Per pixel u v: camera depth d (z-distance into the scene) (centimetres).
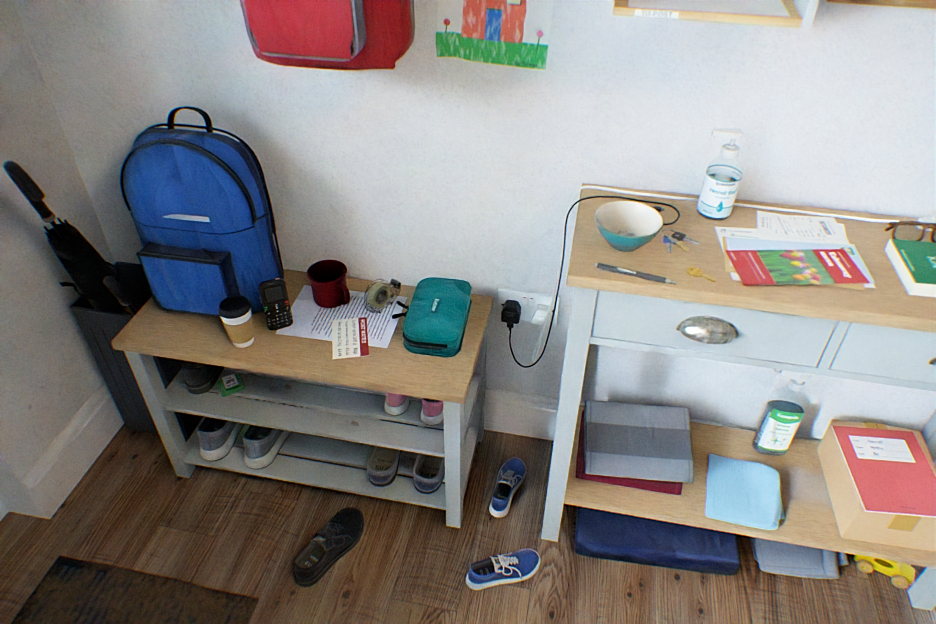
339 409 163.3
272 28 109.9
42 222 157.6
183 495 176.3
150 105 151.0
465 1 123.9
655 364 168.2
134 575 158.4
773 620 152.3
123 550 164.4
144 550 164.4
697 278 114.9
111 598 154.4
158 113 151.9
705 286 113.2
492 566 159.8
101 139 159.5
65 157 161.8
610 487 158.6
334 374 142.3
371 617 152.3
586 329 123.7
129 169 138.2
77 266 150.3
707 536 160.6
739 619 152.5
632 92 128.1
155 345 148.7
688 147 132.5
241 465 175.1
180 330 152.5
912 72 116.5
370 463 172.0
